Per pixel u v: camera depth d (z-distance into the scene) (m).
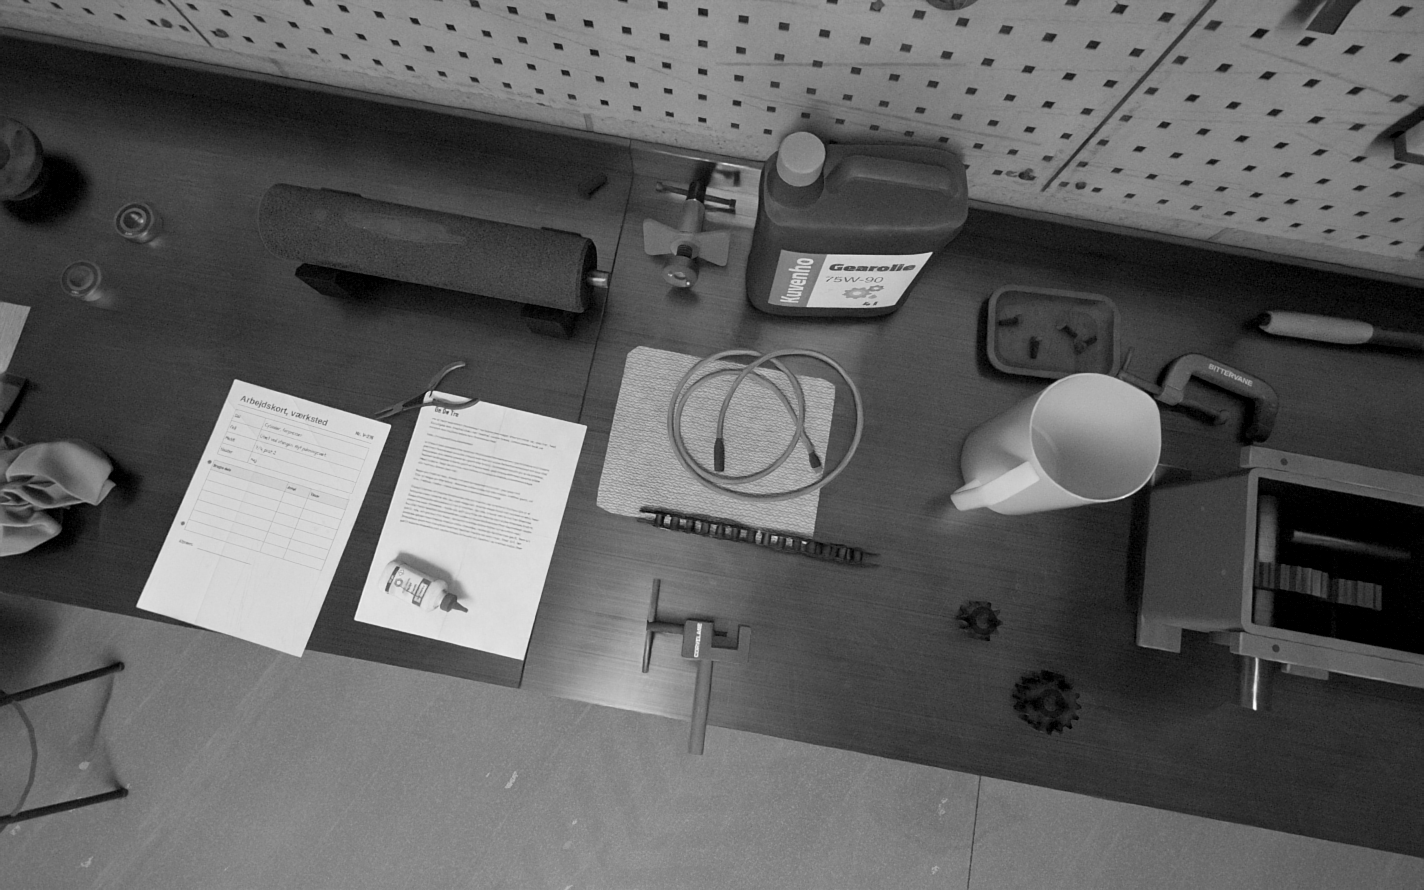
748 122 0.767
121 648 1.667
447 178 0.917
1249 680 0.723
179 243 0.894
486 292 0.810
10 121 0.873
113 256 0.890
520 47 0.716
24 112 0.921
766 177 0.668
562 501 0.847
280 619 0.816
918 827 1.634
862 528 0.850
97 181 0.906
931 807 1.642
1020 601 0.838
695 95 0.739
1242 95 0.610
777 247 0.713
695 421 0.864
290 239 0.788
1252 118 0.633
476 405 0.865
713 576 0.836
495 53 0.732
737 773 1.647
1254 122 0.637
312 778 1.626
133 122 0.922
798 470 0.856
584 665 0.816
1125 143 0.694
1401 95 0.605
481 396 0.868
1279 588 0.698
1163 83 0.612
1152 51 0.582
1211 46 0.567
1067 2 0.576
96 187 0.905
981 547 0.848
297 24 0.743
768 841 1.623
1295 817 0.803
